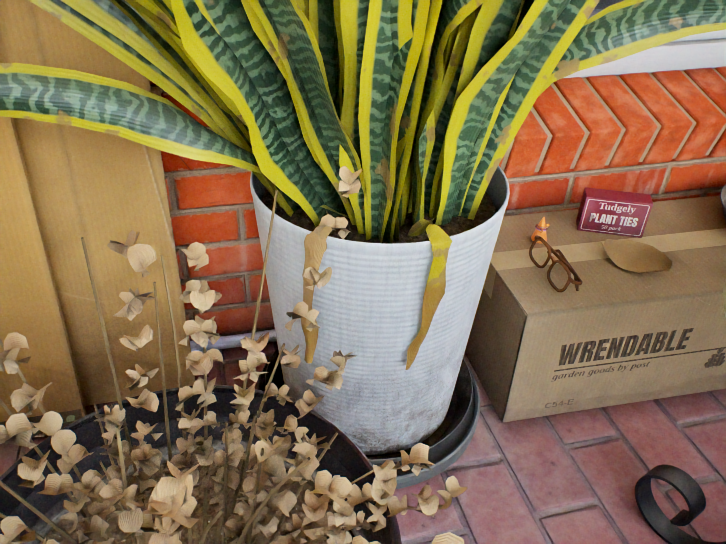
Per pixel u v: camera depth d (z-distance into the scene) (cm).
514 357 104.1
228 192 108.9
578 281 100.0
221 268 117.1
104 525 47.3
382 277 73.5
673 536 95.5
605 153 120.5
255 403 74.3
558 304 100.4
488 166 78.0
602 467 105.5
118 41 67.4
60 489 41.0
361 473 67.8
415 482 93.6
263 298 123.3
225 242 114.6
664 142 122.1
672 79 129.1
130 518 41.3
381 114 66.3
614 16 70.0
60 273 100.2
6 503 64.4
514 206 125.5
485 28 66.7
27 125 89.3
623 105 121.8
